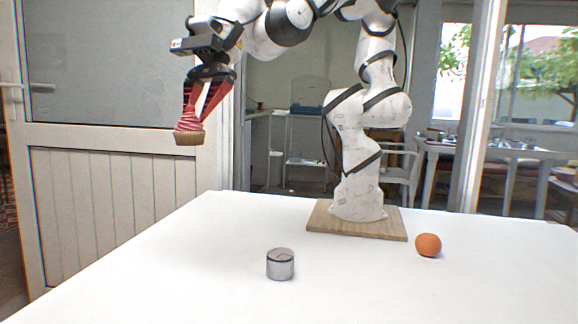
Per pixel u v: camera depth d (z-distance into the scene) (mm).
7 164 4300
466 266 829
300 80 4083
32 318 580
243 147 1710
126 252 833
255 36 782
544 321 625
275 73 4125
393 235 960
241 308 639
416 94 3687
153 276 733
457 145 1512
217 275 749
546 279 776
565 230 1081
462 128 1458
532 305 675
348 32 3874
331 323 607
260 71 4158
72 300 636
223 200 1252
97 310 612
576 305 677
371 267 810
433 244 855
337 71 3979
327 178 4197
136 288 686
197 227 1002
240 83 1625
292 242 929
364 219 1044
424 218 1148
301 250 884
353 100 1002
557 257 889
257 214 1126
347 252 883
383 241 957
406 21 3731
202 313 620
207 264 794
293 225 1047
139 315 605
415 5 3712
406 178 2928
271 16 713
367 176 1030
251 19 753
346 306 658
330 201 1237
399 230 996
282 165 4374
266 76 4154
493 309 660
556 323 620
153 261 796
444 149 2684
